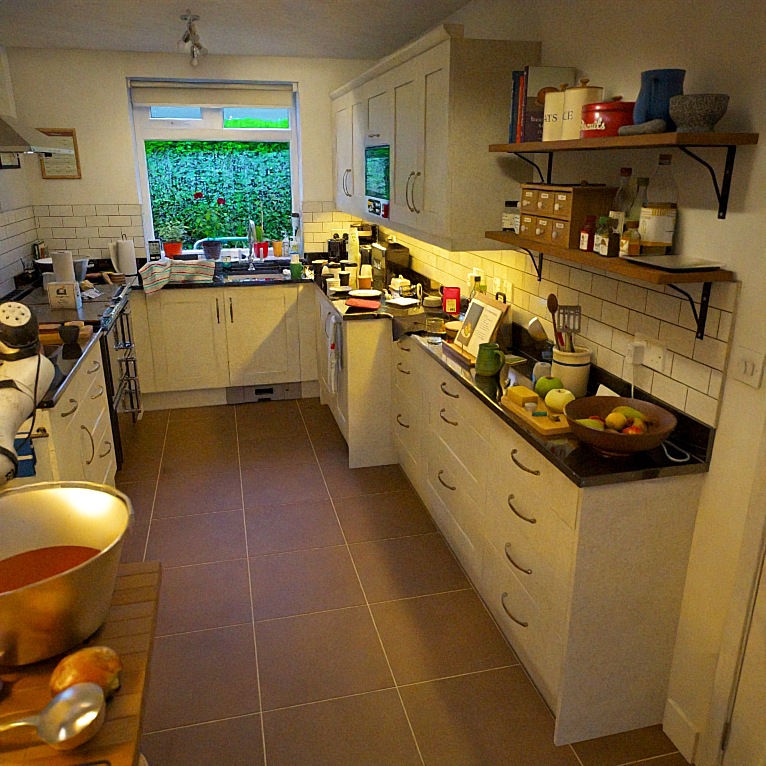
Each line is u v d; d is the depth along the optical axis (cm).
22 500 118.5
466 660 233.6
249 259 493.8
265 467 382.1
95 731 88.3
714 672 181.9
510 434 214.9
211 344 461.7
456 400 264.0
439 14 338.1
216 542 306.5
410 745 199.4
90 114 453.7
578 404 194.4
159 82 462.5
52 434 228.4
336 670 229.0
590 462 177.0
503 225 253.9
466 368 258.3
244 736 202.6
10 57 433.0
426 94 274.3
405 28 373.0
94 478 290.0
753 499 155.5
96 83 449.0
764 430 150.8
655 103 165.1
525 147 220.7
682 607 193.3
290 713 211.1
